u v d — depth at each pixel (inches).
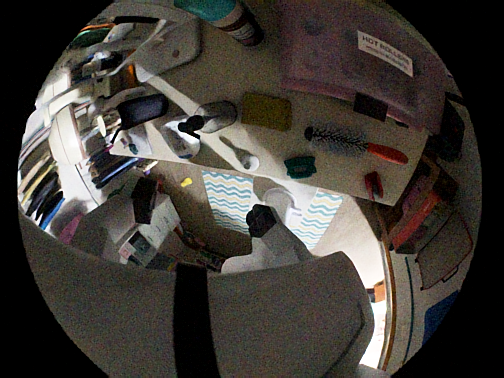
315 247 65.15
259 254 11.04
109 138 17.45
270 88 8.69
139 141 16.55
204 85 9.82
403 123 4.69
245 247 88.83
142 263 65.67
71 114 6.16
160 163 65.73
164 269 79.42
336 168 10.72
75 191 29.98
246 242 83.81
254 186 19.15
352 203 42.67
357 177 10.33
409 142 6.09
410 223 18.29
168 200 83.43
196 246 126.22
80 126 25.49
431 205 11.81
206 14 2.17
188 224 98.67
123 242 51.26
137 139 16.44
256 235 3.44
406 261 22.70
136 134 15.85
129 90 9.15
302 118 9.36
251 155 12.69
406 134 5.94
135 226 56.37
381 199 10.33
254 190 19.60
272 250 3.39
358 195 11.28
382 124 6.79
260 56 7.19
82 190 34.21
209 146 13.87
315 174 11.85
